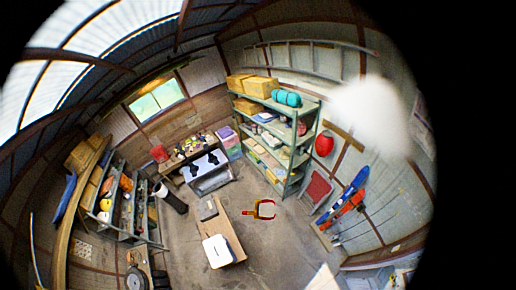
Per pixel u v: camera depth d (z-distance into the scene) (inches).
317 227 62.67
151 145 110.44
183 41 54.63
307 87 37.03
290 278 51.34
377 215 20.43
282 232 72.32
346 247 42.19
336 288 30.79
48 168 34.38
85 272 32.11
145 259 63.80
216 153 102.70
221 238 57.82
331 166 45.75
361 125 4.70
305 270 50.24
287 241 67.25
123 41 21.64
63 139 50.47
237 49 58.45
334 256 45.51
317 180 56.84
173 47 57.50
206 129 119.33
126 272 54.92
